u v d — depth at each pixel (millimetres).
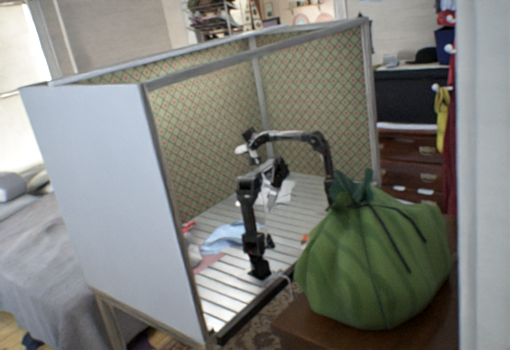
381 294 834
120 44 4791
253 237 1888
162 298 1704
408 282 864
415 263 887
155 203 1483
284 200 2650
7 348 2945
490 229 520
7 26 3939
